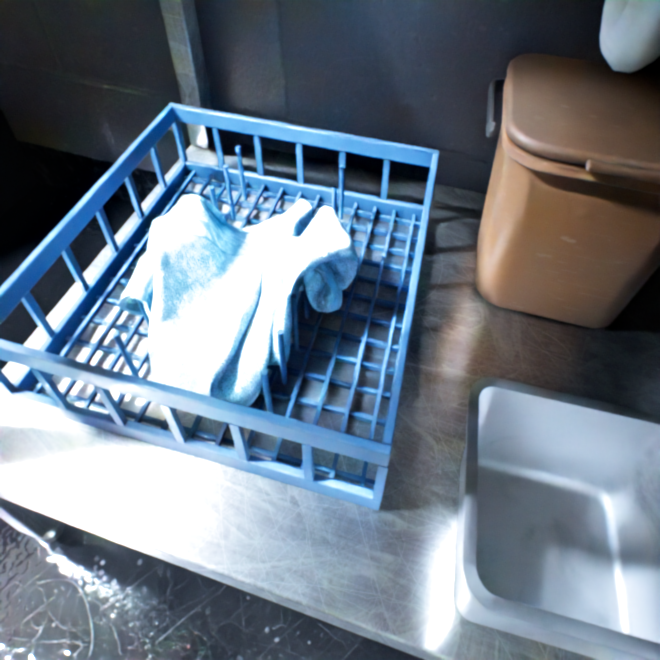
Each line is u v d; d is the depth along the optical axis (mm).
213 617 535
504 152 462
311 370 500
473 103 644
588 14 540
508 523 406
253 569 380
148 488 418
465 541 300
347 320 544
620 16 299
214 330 455
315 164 737
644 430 364
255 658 513
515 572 382
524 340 534
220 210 660
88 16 725
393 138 713
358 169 732
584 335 541
